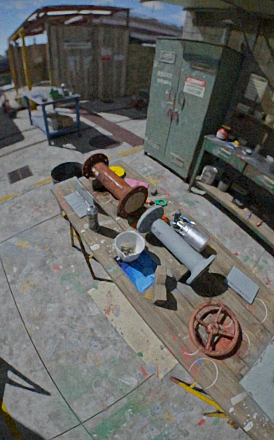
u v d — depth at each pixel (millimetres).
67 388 1057
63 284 1617
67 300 1524
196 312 733
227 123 2154
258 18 1031
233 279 908
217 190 2308
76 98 2939
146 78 6172
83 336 1339
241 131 2014
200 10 1369
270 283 1697
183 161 2497
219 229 2166
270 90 1444
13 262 1705
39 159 2952
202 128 2017
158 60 1911
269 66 1314
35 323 1359
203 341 715
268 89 1456
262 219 2023
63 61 4109
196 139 2145
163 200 1281
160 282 843
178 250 875
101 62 4744
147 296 855
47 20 2970
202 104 1823
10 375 1045
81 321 1418
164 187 2610
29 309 1429
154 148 2838
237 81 1722
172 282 907
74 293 1572
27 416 859
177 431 865
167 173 2850
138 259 982
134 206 1108
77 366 1179
